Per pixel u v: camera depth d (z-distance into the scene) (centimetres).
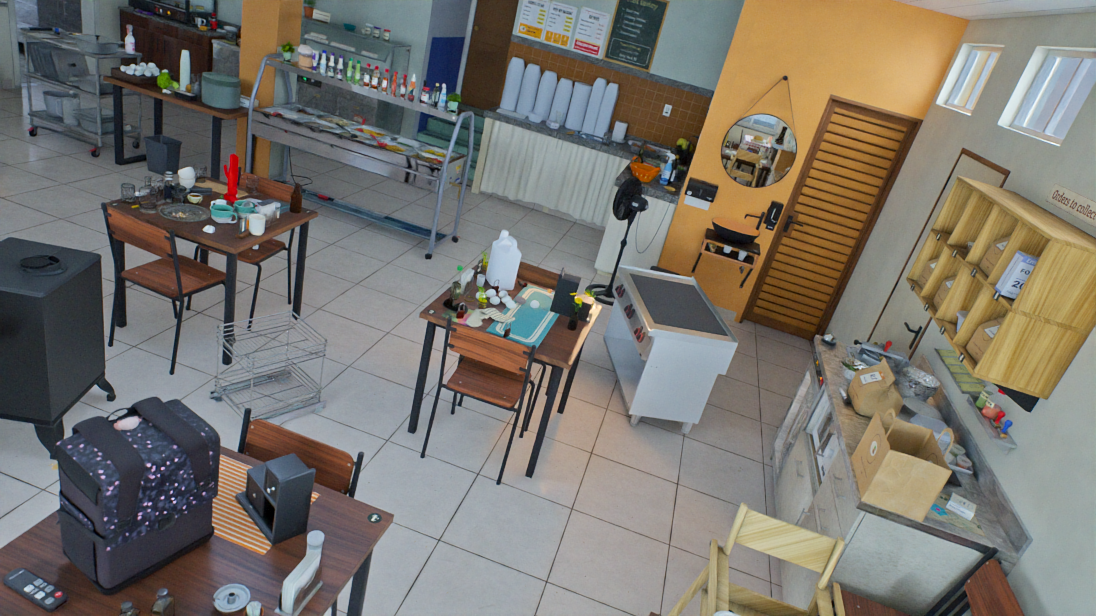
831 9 526.7
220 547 190.2
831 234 595.7
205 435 173.2
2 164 555.4
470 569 301.0
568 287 370.5
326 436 356.1
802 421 381.4
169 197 385.4
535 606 291.7
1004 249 279.6
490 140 775.1
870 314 511.2
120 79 585.6
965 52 506.6
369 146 563.5
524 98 778.8
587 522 345.8
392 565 292.7
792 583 310.3
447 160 553.0
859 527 263.9
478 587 293.3
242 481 213.5
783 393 527.4
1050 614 228.6
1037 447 264.5
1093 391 243.7
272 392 377.7
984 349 277.3
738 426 466.6
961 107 486.4
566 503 354.7
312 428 359.0
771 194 586.8
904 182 534.8
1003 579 237.1
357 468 225.4
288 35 602.7
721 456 428.7
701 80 746.8
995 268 282.4
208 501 182.6
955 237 336.1
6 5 676.8
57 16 820.3
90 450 158.5
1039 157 337.4
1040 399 272.5
